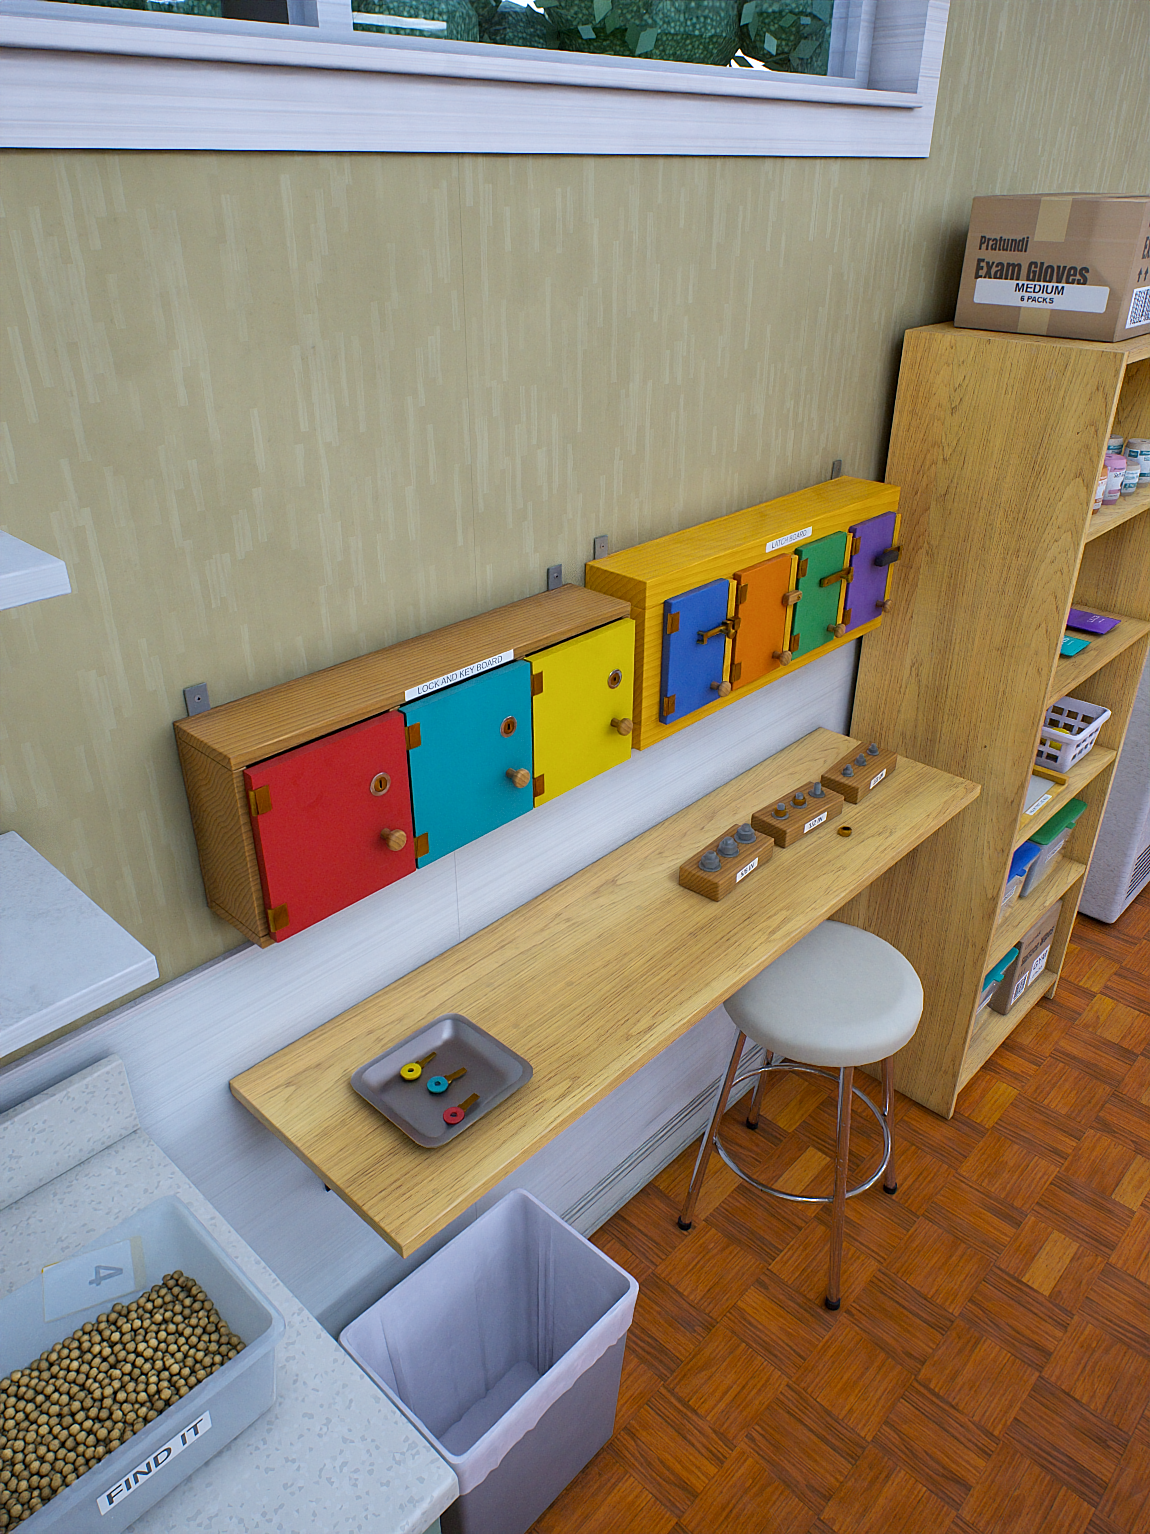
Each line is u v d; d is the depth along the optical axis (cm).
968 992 222.5
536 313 127.5
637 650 147.1
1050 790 222.1
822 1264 206.7
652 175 133.6
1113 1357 190.6
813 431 178.7
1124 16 209.7
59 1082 114.0
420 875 143.9
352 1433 90.7
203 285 98.1
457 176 113.5
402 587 126.5
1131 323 172.6
